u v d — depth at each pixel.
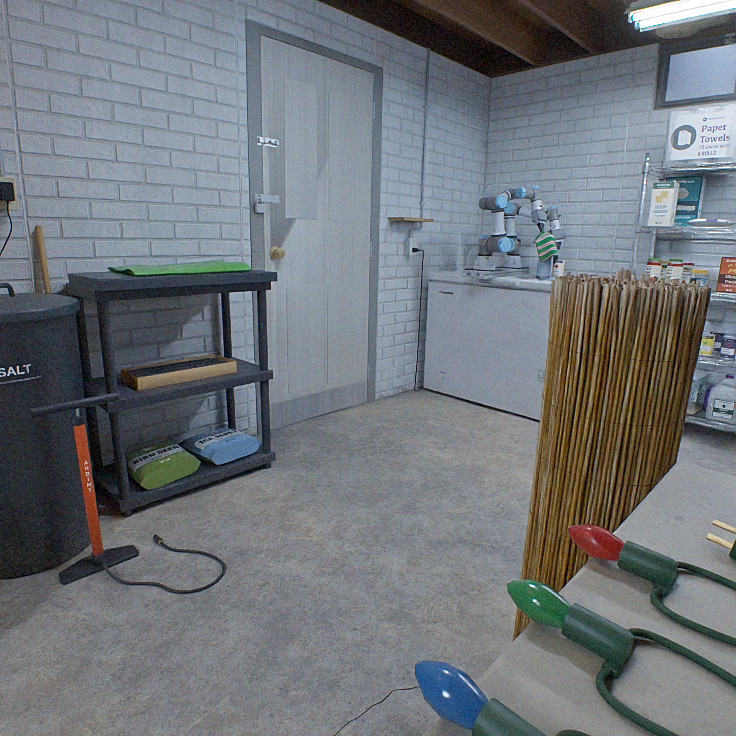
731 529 0.334
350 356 3.091
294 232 2.624
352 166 2.811
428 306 3.445
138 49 1.923
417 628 1.365
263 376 2.186
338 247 2.858
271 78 2.353
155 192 2.082
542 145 3.389
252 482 2.179
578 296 0.677
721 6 1.934
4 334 1.341
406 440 2.685
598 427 0.682
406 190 3.167
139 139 1.993
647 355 0.636
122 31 1.865
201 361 2.175
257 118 2.344
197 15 2.050
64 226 1.865
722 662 0.246
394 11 3.013
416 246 3.258
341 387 3.091
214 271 1.914
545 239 2.871
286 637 1.322
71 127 1.814
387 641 1.317
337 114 2.666
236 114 2.267
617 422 0.667
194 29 2.054
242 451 2.218
